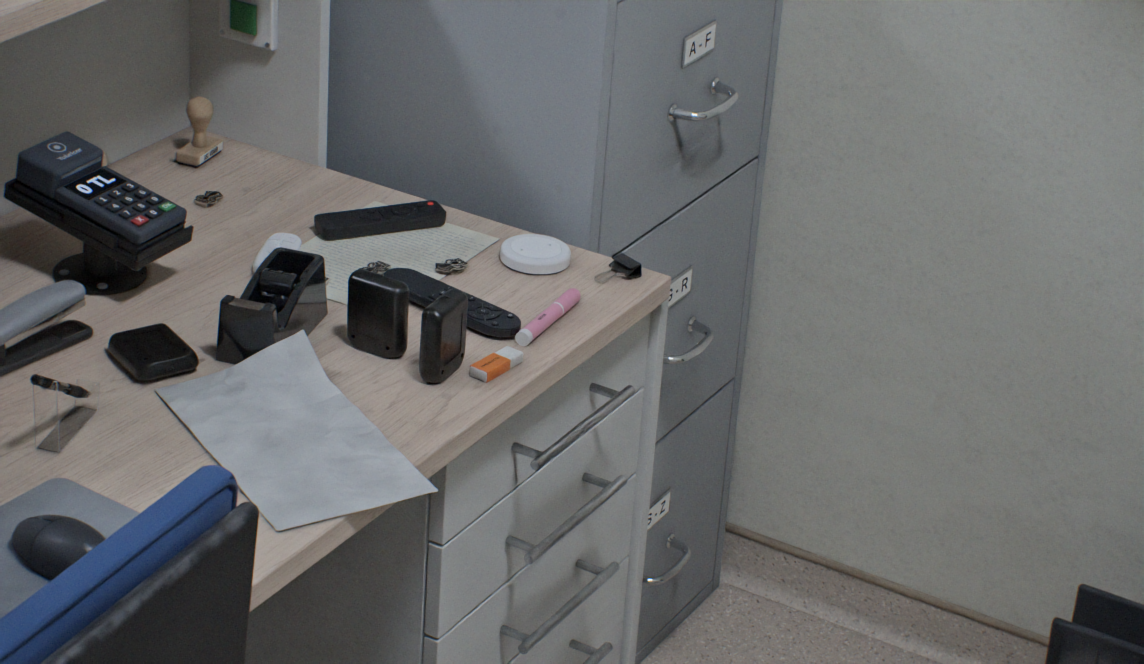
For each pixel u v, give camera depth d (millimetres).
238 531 1849
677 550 3330
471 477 2457
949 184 3125
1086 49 2962
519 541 2561
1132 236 3019
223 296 2587
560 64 2752
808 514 3426
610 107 2769
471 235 2756
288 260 2549
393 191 2853
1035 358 3151
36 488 2216
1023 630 3307
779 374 3366
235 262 2661
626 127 2819
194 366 2427
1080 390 3134
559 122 2782
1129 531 3171
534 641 2598
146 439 2313
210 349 2481
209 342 2494
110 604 1755
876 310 3249
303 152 2913
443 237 2747
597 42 2716
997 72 3034
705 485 3352
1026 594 3287
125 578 1767
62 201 2547
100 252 2585
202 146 2889
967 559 3316
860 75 3134
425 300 2578
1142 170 2981
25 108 2715
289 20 2851
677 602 3385
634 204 2897
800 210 3254
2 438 2298
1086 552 3216
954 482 3282
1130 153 2981
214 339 2500
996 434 3222
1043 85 3008
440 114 2866
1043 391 3162
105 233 2523
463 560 2494
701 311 3166
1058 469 3192
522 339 2527
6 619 1678
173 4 2895
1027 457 3210
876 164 3169
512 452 2522
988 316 3164
